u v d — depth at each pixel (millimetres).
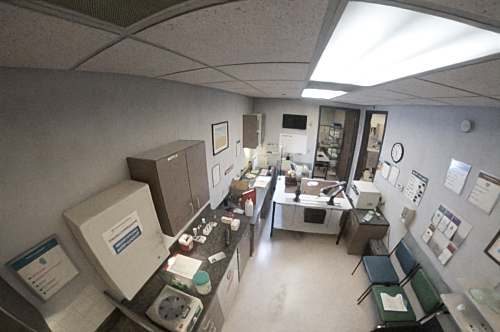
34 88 370
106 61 528
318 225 2859
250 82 1576
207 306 986
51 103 454
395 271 1478
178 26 382
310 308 1596
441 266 921
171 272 1242
